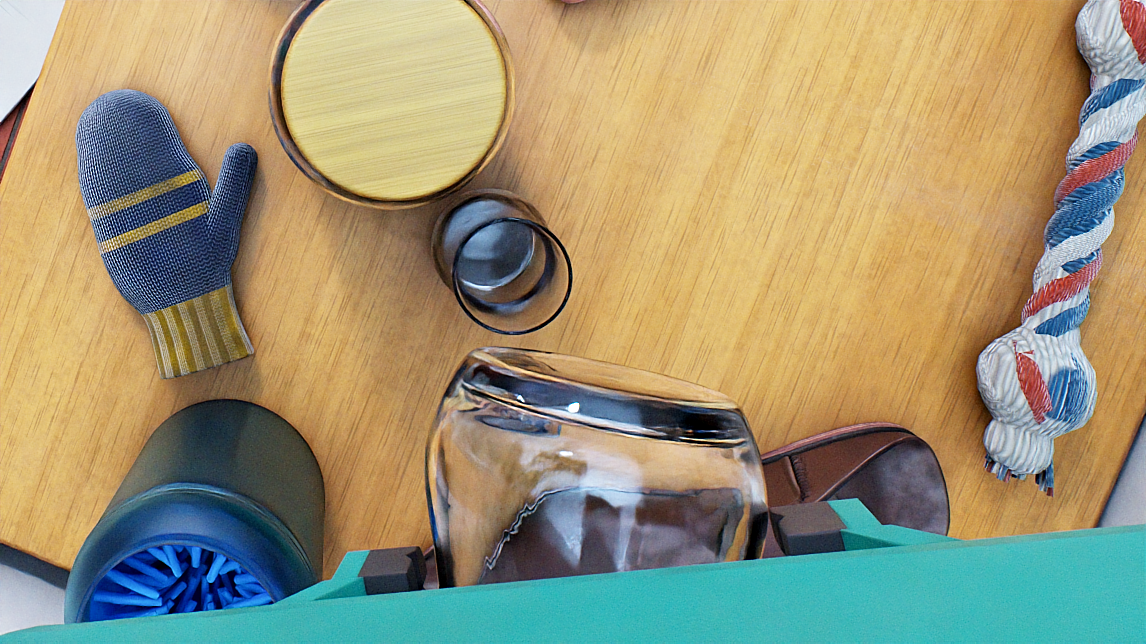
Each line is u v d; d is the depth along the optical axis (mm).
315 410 537
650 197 516
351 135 383
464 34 378
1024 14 495
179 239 519
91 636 154
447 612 137
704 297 514
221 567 422
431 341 530
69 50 546
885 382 506
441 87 379
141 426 547
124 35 542
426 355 530
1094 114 472
